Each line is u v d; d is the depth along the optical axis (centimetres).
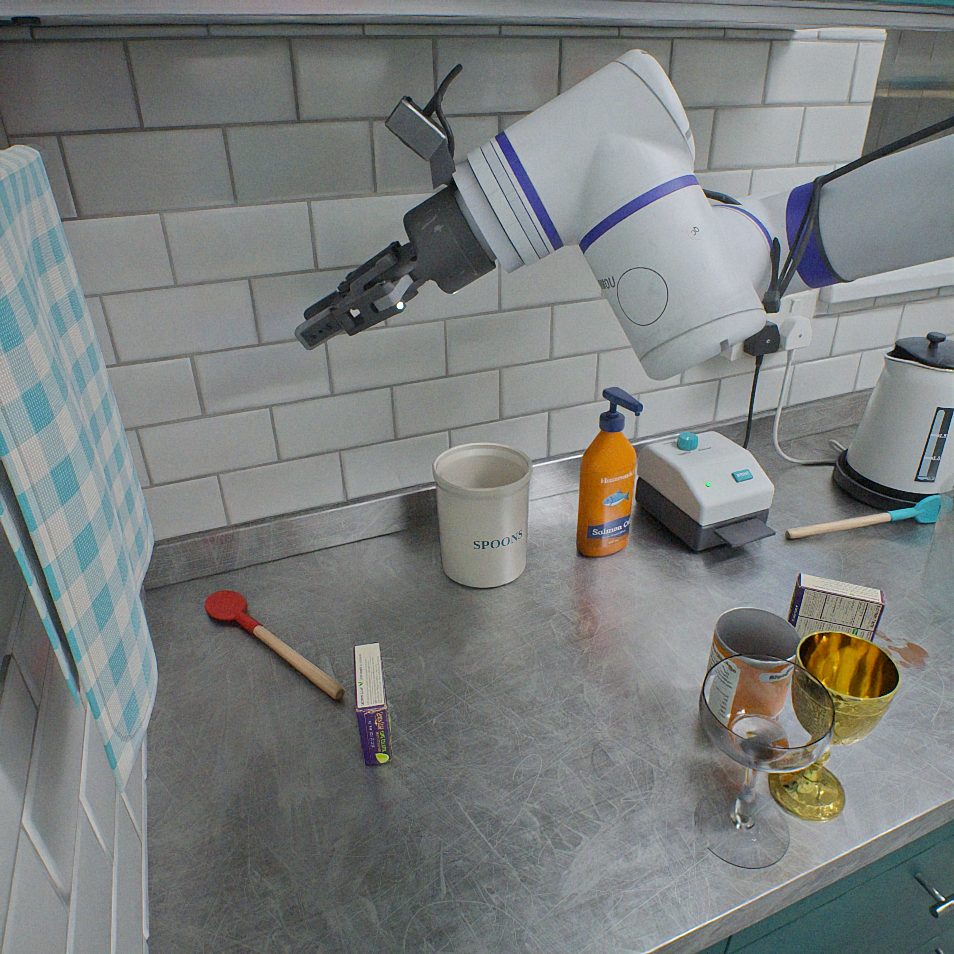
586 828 59.8
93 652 31.5
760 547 94.9
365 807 61.9
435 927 52.9
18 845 33.2
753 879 55.5
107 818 48.7
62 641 30.7
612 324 99.1
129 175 69.4
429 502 99.5
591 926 52.7
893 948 89.3
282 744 68.0
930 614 82.4
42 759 38.5
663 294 51.2
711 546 93.9
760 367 113.8
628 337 55.9
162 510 86.2
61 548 29.0
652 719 69.9
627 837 59.0
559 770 64.9
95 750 49.7
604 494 88.6
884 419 100.0
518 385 97.7
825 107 96.5
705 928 52.9
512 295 91.2
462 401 95.5
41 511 27.7
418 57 74.6
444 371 92.4
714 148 92.7
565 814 61.0
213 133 70.6
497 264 88.6
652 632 80.8
